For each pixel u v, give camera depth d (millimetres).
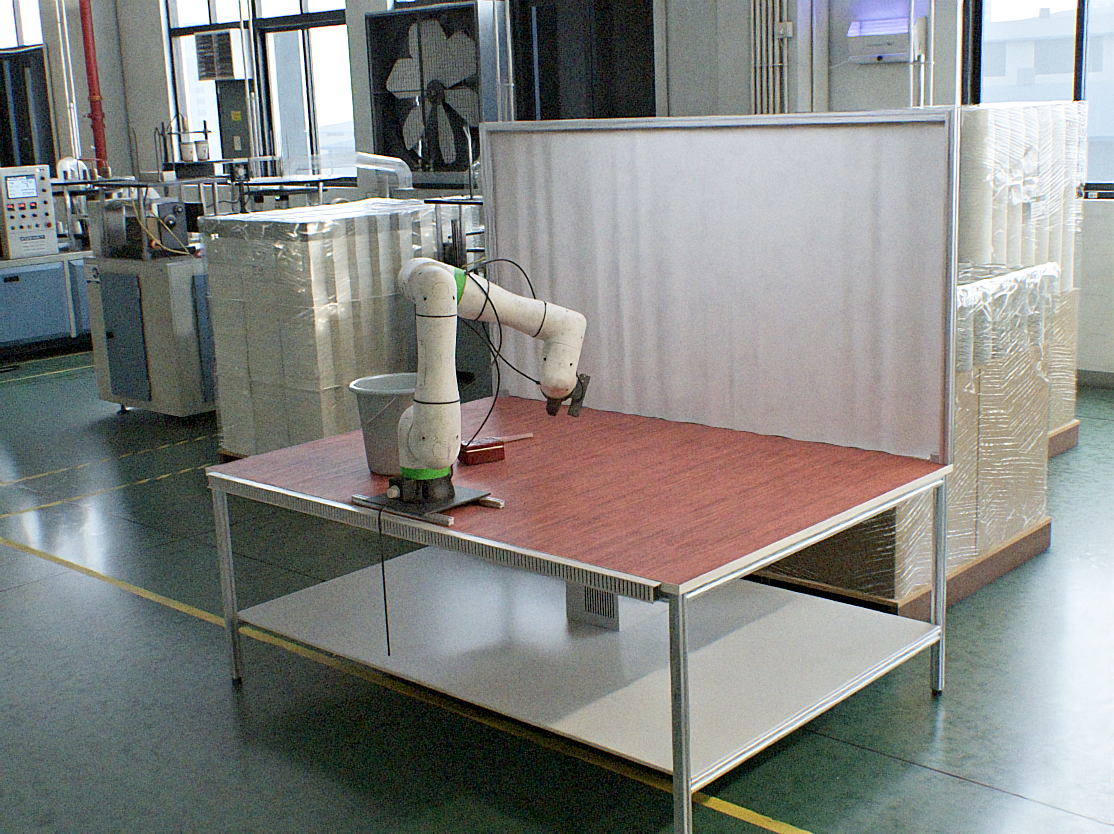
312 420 6693
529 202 5089
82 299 11107
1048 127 6525
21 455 7840
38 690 4593
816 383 4407
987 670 4440
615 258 4863
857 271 4241
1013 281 5191
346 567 5695
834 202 4247
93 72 14455
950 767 3820
